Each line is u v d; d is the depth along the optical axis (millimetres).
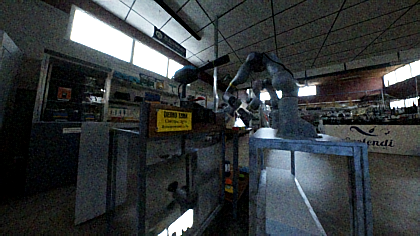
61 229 703
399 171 1583
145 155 397
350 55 3177
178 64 3439
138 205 367
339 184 1297
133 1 1783
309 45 2838
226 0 1802
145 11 1970
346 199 1030
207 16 2099
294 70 4281
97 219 799
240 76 884
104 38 1933
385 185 1235
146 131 405
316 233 506
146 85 2329
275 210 662
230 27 2363
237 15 2076
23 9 1221
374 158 2210
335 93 9058
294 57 3413
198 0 1802
